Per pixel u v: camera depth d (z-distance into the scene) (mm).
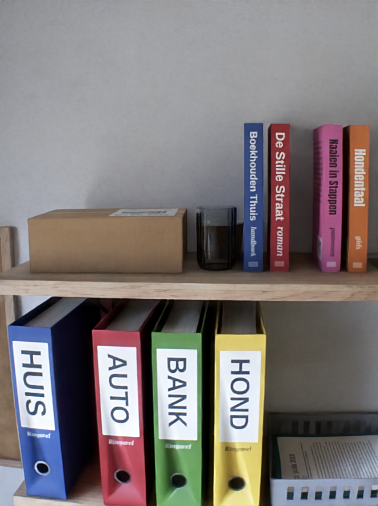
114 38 1082
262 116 1076
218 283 832
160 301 1059
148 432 934
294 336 1137
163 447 887
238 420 863
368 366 1130
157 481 898
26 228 1163
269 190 956
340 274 885
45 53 1101
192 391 866
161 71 1083
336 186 886
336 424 1134
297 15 1036
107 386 882
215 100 1081
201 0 1051
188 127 1095
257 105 1073
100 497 943
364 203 879
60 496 929
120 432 893
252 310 1026
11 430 1230
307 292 819
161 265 906
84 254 907
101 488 973
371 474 954
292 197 1094
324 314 1123
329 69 1046
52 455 917
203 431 927
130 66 1088
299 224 1101
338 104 1056
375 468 974
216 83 1075
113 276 888
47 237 906
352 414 1129
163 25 1067
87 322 1075
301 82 1057
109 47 1086
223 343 845
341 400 1148
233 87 1073
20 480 1267
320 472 975
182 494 898
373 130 1056
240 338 842
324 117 1063
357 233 888
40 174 1142
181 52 1073
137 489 908
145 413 906
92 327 1108
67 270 914
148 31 1072
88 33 1085
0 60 1113
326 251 904
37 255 912
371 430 1152
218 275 890
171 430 880
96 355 876
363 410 1146
